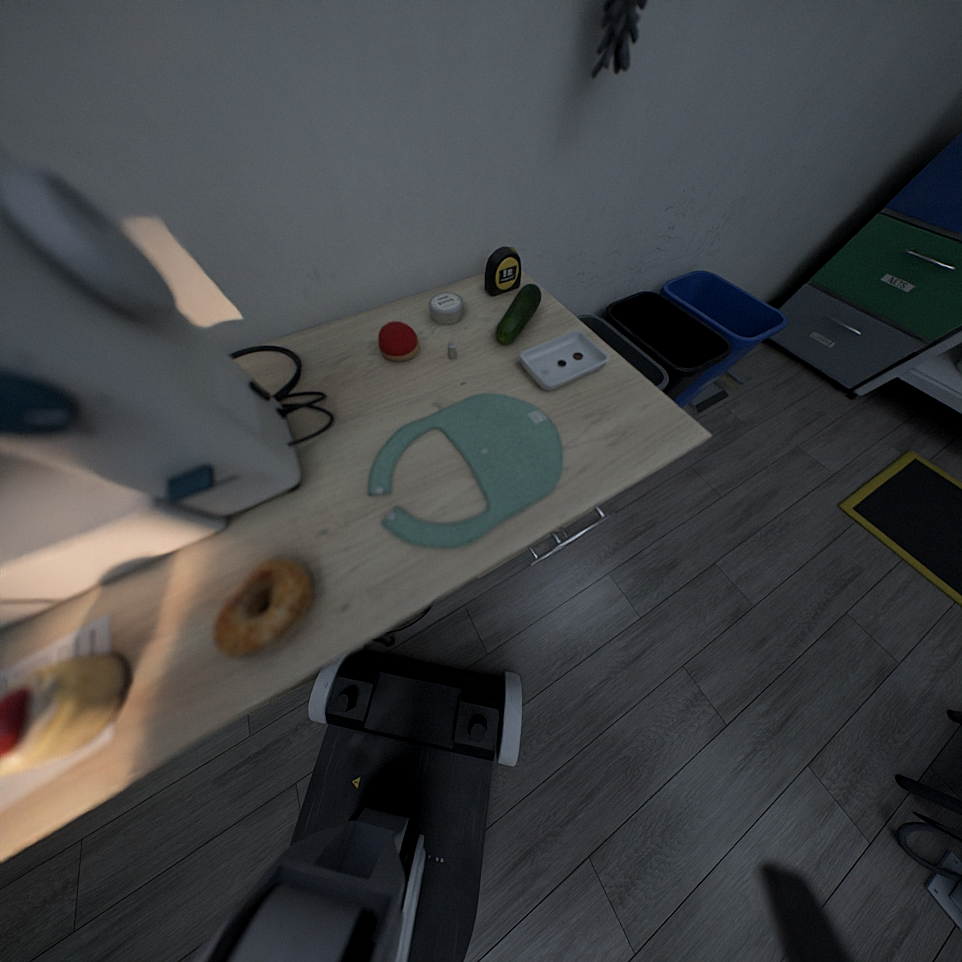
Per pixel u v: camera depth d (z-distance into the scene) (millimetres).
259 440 267
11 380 136
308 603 265
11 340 131
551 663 868
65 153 263
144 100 261
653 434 372
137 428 188
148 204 307
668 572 991
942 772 746
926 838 692
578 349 447
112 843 699
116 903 657
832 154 810
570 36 363
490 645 892
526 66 365
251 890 302
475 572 292
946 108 906
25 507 240
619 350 774
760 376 1438
